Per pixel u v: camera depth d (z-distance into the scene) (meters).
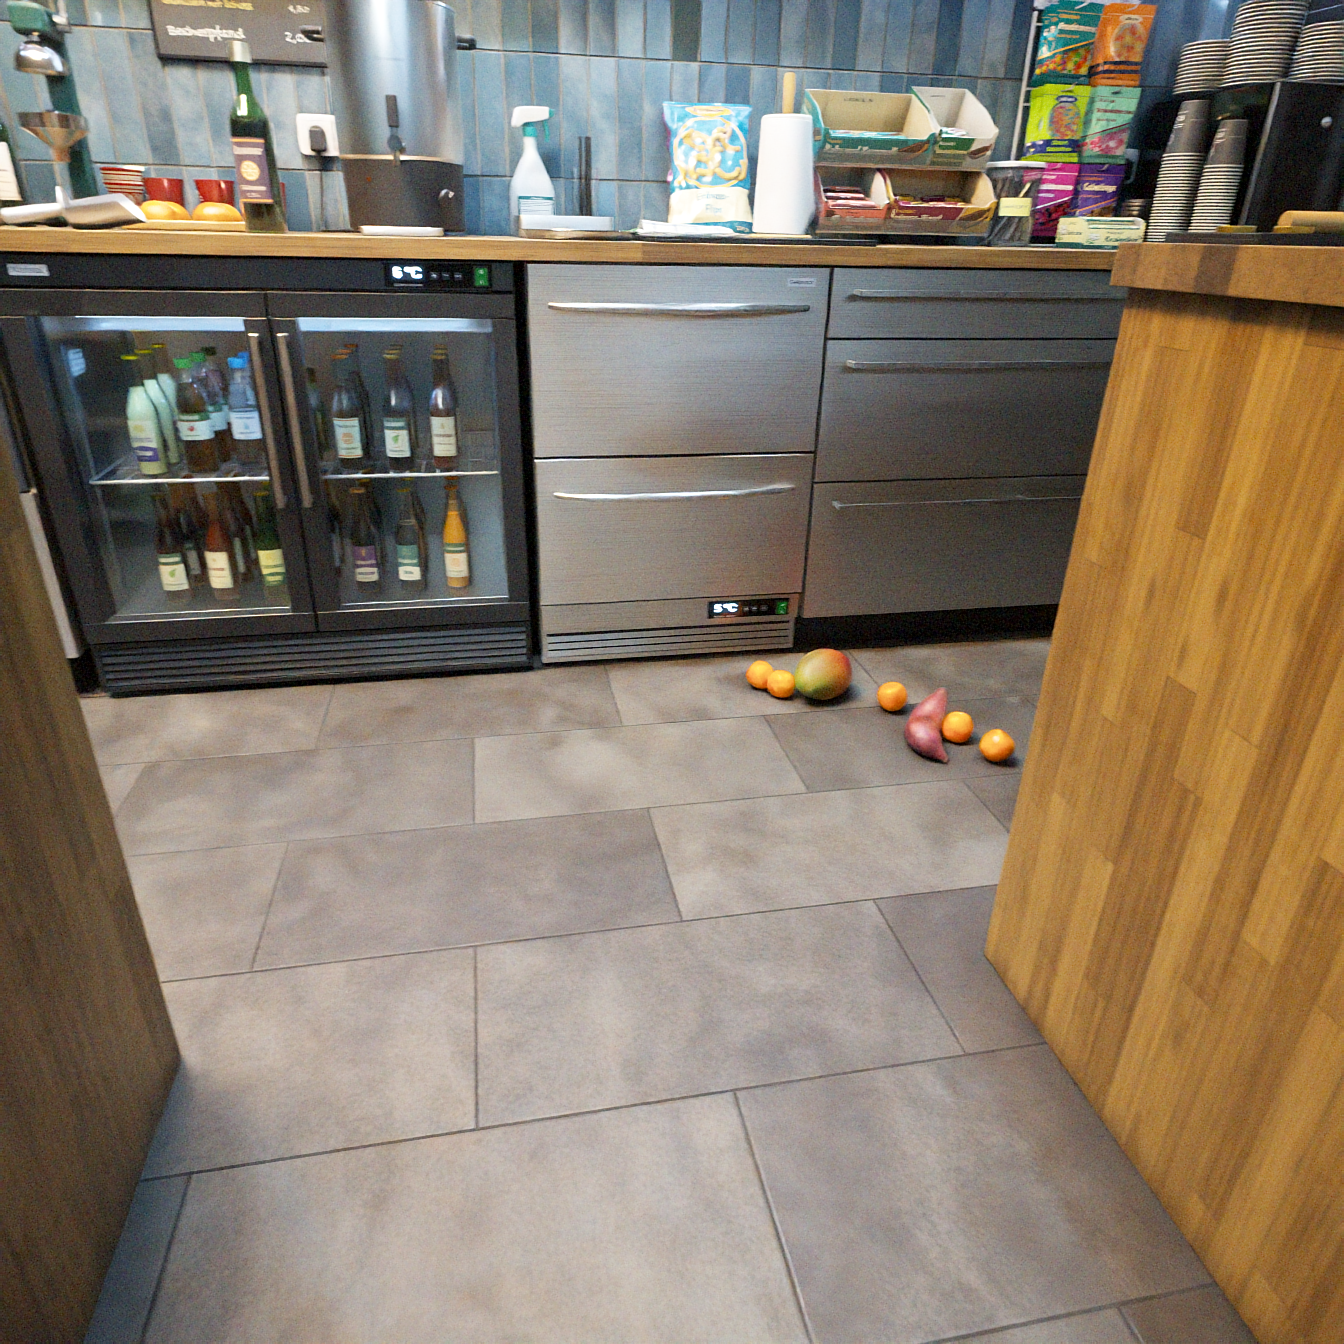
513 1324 0.858
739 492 1.962
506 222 2.259
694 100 2.225
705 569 2.071
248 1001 1.205
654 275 1.787
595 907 1.385
